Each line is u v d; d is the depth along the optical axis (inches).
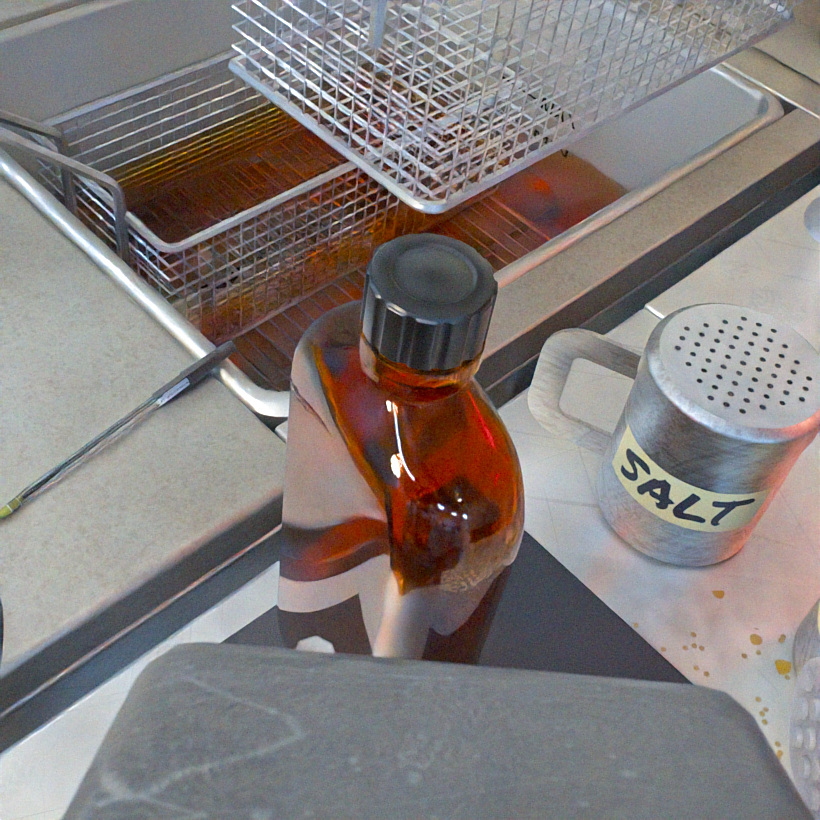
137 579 17.66
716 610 18.51
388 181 21.03
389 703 2.05
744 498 17.44
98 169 31.53
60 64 28.41
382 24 18.96
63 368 20.26
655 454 17.47
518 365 23.16
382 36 19.18
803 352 17.45
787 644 18.24
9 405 19.57
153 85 30.54
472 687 2.14
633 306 25.93
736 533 18.36
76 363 20.38
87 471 18.85
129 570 17.70
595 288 23.54
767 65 30.13
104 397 19.94
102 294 21.60
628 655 17.62
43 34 27.51
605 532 19.29
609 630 17.87
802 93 29.41
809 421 16.54
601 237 24.52
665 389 16.71
